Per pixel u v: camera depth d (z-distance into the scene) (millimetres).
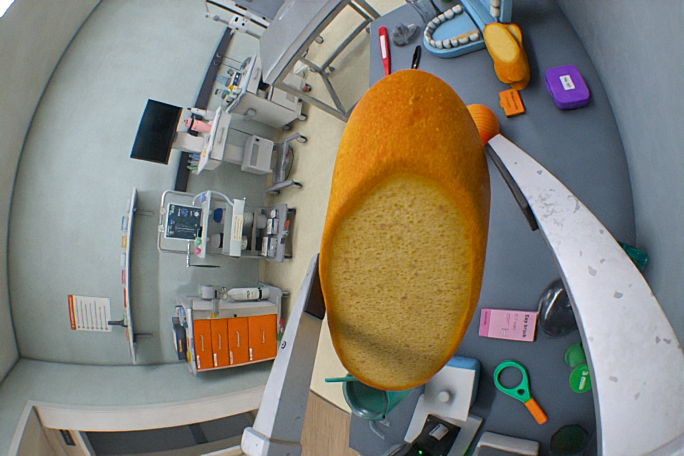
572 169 282
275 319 1966
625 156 207
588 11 144
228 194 2182
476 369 331
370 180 69
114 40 1092
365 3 943
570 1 181
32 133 674
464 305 80
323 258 87
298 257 2093
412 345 97
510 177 53
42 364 616
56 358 777
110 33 1030
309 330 95
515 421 279
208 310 1558
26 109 516
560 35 263
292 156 2367
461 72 434
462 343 389
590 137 254
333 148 1927
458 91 440
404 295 85
